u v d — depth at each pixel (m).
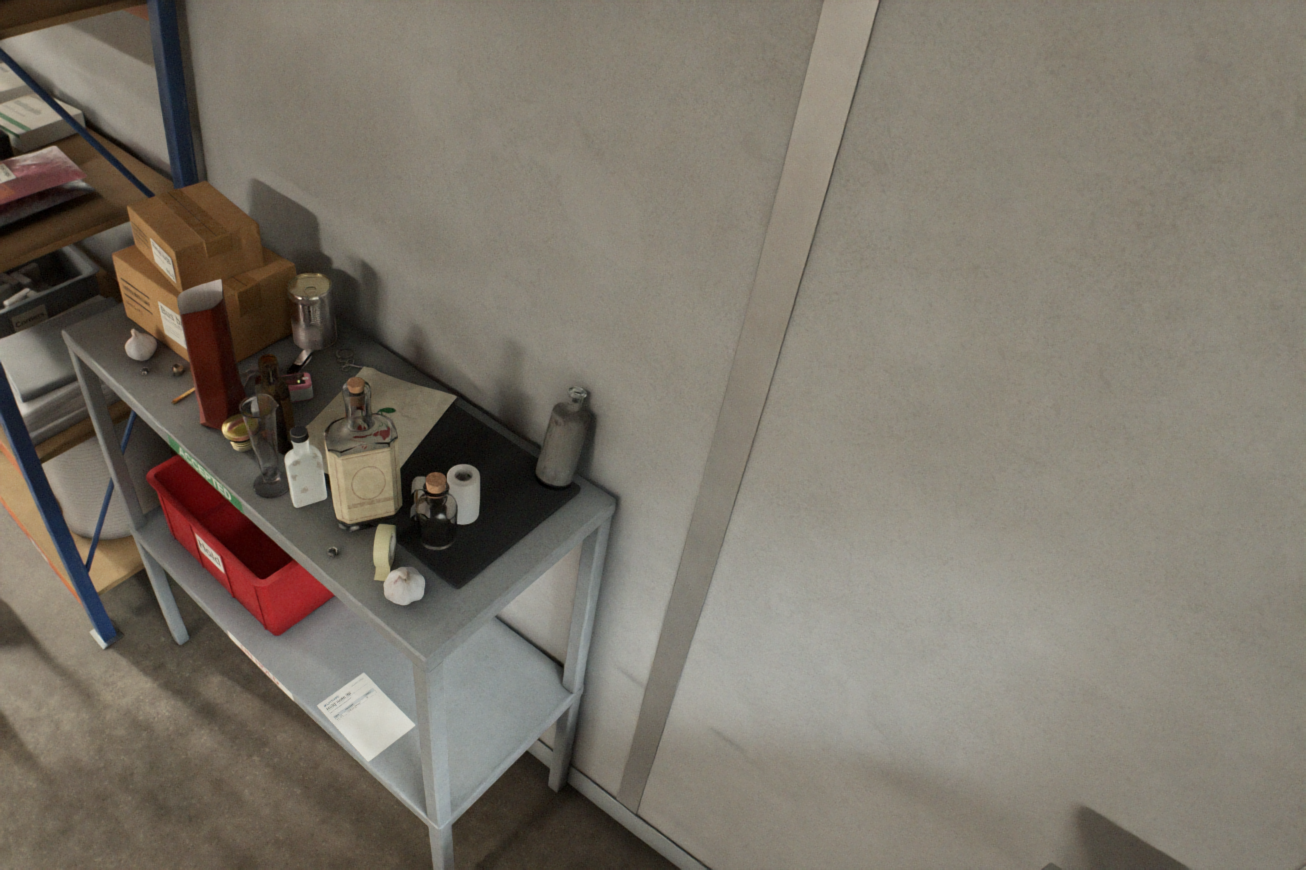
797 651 1.199
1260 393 0.676
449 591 1.096
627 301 1.083
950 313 0.829
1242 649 0.786
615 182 1.005
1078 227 0.714
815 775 1.311
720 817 1.548
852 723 1.200
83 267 1.968
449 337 1.349
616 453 1.234
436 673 1.055
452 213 1.207
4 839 1.521
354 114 1.237
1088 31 0.634
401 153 1.213
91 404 1.467
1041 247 0.743
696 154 0.920
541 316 1.194
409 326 1.403
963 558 0.953
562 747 1.704
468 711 1.507
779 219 0.893
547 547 1.176
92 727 1.755
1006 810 1.093
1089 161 0.683
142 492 1.996
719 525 1.170
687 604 1.295
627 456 1.223
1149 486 0.779
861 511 1.013
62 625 1.933
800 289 0.922
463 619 1.067
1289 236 0.608
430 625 1.053
